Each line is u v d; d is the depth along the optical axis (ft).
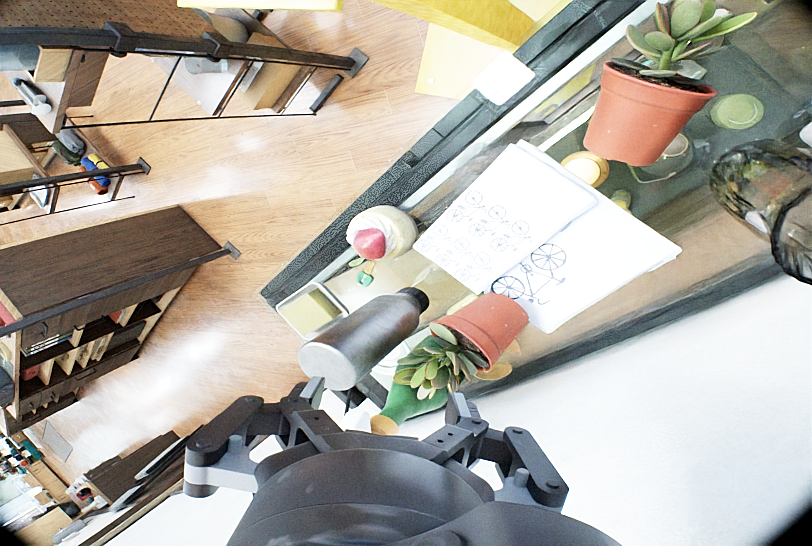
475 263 1.584
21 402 7.414
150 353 10.145
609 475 0.951
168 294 7.990
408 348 1.895
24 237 11.169
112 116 7.063
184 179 6.825
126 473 10.311
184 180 6.835
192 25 3.273
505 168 1.387
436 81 4.327
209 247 6.938
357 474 0.363
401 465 0.387
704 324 1.310
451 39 4.078
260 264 6.827
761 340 1.034
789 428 0.719
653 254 1.301
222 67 3.672
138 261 6.037
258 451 4.521
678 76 0.990
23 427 13.287
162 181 7.115
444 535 0.227
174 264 6.404
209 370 9.084
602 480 0.949
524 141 1.355
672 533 0.677
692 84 0.951
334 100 4.996
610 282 1.399
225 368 8.723
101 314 6.266
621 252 1.346
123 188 7.759
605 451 1.049
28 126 7.134
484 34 3.139
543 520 0.231
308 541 0.275
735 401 0.900
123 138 7.156
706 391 1.005
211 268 7.477
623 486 0.885
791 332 0.975
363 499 0.325
